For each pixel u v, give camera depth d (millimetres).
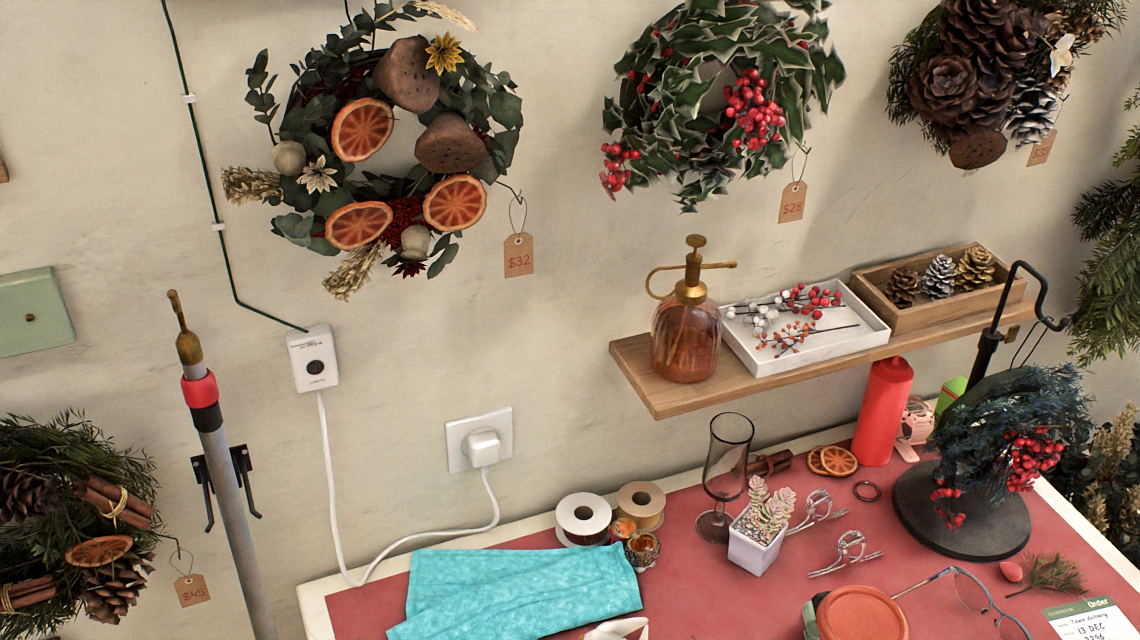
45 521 1033
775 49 1001
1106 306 1356
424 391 1195
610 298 1220
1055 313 1594
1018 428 1202
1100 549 1336
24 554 1088
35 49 825
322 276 1051
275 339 1074
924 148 1274
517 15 965
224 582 1252
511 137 950
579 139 1073
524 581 1248
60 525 993
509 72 997
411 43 841
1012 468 1283
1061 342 1648
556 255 1151
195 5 852
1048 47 1149
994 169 1346
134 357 1023
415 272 1002
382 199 991
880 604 1075
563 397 1288
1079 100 1330
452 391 1211
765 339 1262
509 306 1168
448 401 1218
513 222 1102
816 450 1460
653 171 1044
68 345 988
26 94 842
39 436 931
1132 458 1632
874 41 1145
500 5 953
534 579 1254
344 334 1104
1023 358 1633
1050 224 1459
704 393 1186
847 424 1514
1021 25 1051
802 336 1238
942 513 1280
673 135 1010
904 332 1276
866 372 1497
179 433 1098
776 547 1290
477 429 1250
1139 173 1375
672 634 1223
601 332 1247
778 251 1282
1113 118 1376
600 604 1230
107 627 1222
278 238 1007
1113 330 1422
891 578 1294
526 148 1054
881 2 1118
